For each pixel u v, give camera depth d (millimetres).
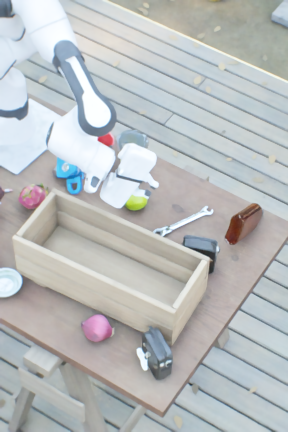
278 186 4074
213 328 2694
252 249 2877
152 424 3350
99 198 2965
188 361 2623
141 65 4494
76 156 2513
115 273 2753
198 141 4214
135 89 4392
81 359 2607
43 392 2861
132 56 4529
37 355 2646
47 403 3377
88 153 2518
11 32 2726
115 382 2569
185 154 4168
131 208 2910
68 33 2473
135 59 4521
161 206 2960
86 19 4677
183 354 2636
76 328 2668
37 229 2717
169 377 2589
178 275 2729
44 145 3078
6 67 2830
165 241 2647
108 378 2576
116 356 2619
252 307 3681
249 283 2798
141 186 3006
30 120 3075
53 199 2735
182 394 3430
